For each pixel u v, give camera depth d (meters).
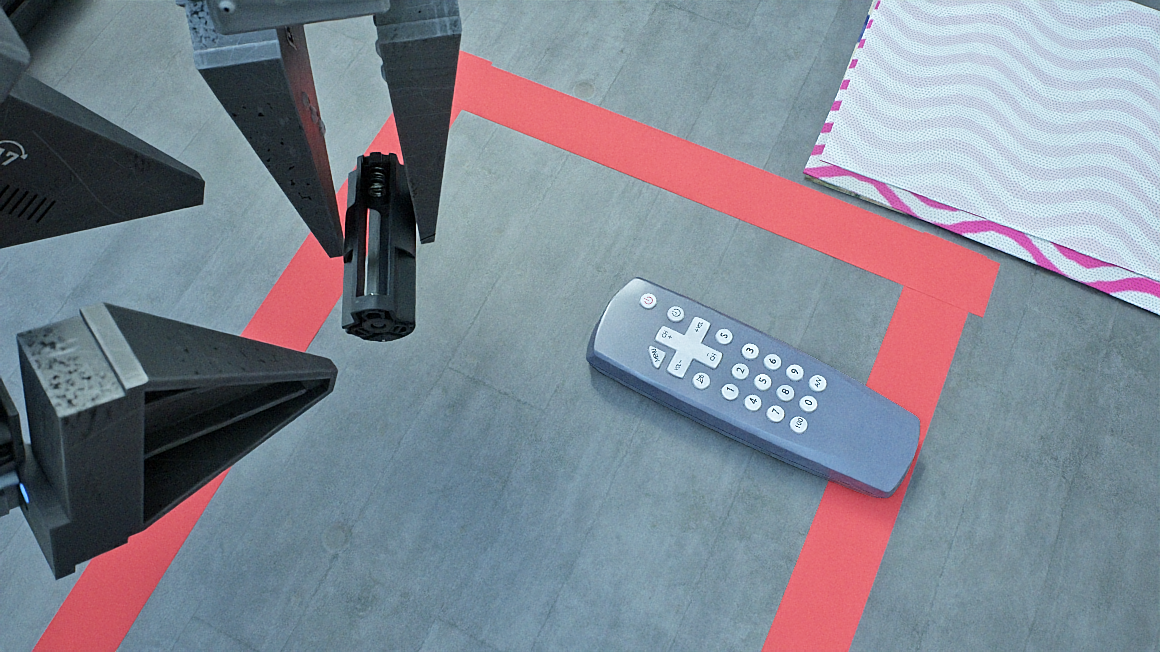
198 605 0.405
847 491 0.424
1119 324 0.458
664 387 0.423
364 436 0.437
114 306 0.216
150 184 0.311
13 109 0.258
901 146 0.494
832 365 0.450
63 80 0.525
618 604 0.405
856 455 0.409
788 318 0.460
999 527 0.417
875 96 0.508
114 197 0.305
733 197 0.489
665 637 0.399
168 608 0.404
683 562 0.412
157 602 0.406
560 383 0.447
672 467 0.430
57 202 0.292
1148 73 0.515
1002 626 0.399
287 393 0.278
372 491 0.426
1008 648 0.396
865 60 0.518
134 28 0.540
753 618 0.402
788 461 0.422
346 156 0.501
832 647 0.396
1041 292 0.466
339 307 0.464
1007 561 0.411
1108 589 0.405
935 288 0.466
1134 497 0.422
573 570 0.411
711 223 0.483
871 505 0.422
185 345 0.228
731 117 0.510
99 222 0.309
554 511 0.422
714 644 0.398
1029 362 0.450
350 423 0.439
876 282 0.468
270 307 0.464
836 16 0.540
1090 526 0.417
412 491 0.426
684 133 0.506
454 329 0.459
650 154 0.500
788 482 0.427
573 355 0.453
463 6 0.544
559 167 0.498
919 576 0.409
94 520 0.230
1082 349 0.453
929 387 0.445
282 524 0.420
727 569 0.411
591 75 0.523
